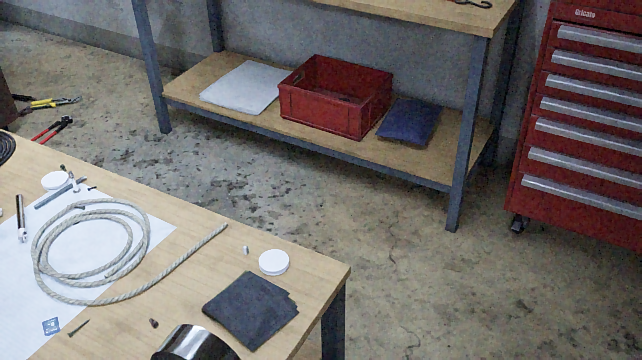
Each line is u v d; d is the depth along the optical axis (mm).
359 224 2355
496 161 2653
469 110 1972
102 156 2732
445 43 2455
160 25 3214
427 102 2657
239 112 2598
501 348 1901
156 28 3242
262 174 2611
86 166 1289
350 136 2410
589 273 2139
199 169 2645
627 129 1792
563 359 1866
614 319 1981
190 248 1092
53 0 3540
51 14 3623
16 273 1051
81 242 1108
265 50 2950
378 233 2314
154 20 3215
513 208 2158
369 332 1956
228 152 2740
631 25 1644
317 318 977
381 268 2173
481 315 2003
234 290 999
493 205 2429
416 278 2133
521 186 2089
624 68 1673
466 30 1800
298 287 1016
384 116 2555
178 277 1038
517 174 2070
